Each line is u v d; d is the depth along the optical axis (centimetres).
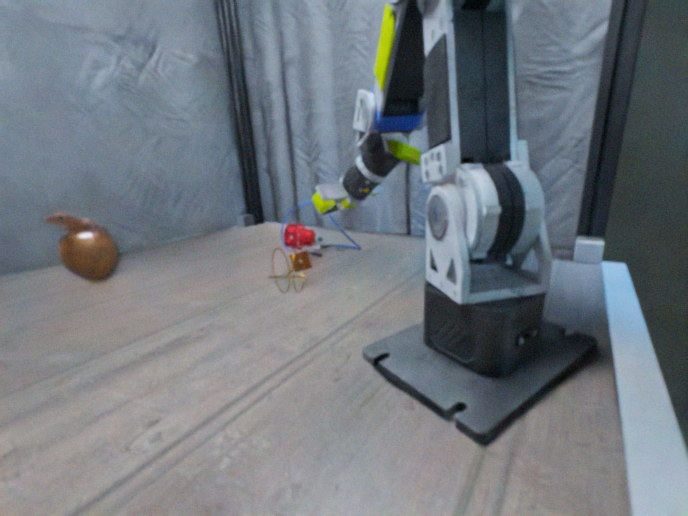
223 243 81.7
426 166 28.1
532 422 21.8
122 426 23.5
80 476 19.7
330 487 18.2
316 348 32.2
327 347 32.2
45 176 66.0
